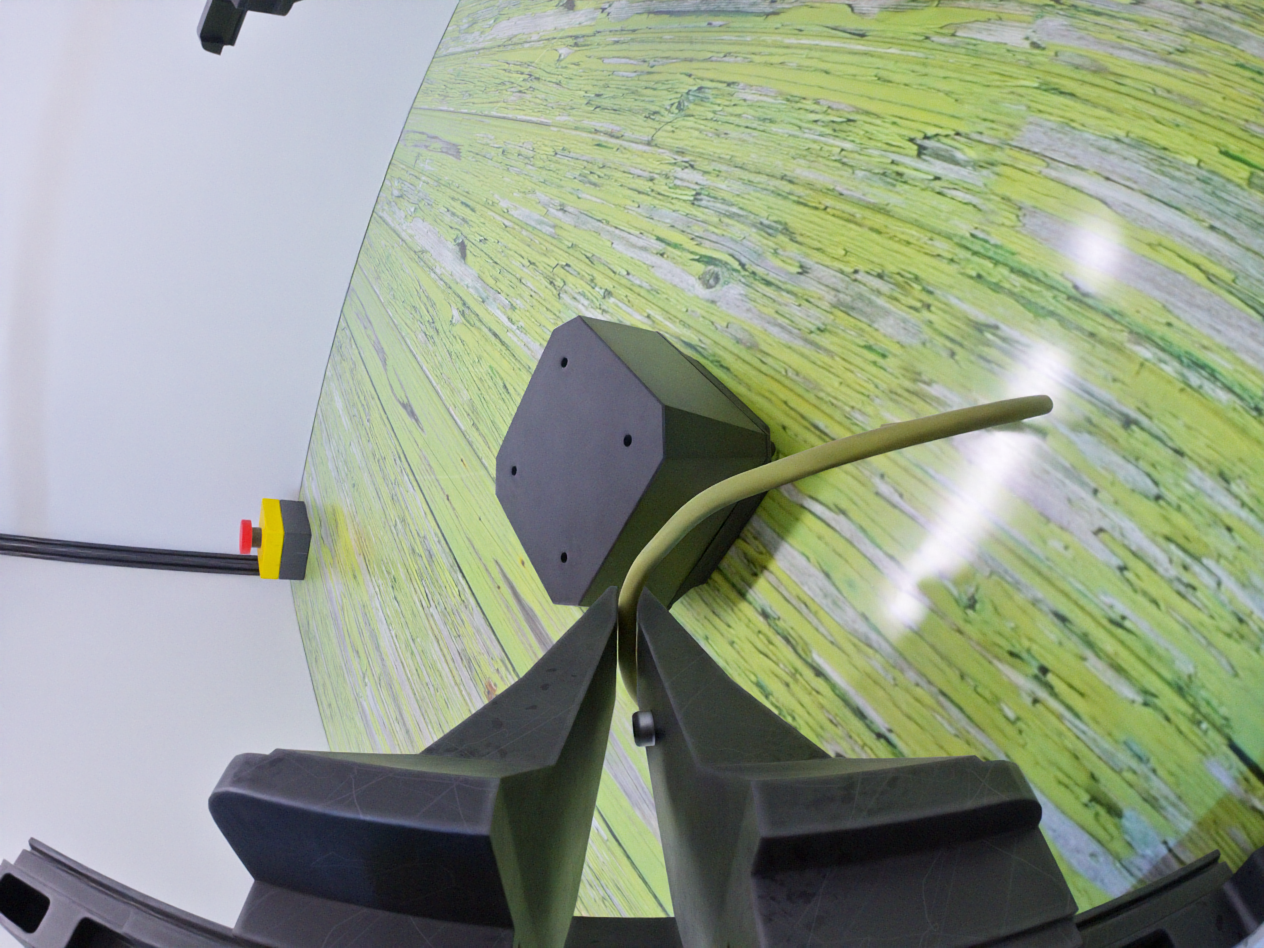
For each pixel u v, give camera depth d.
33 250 0.405
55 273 0.432
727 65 0.211
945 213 0.144
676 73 0.234
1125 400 0.107
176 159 0.456
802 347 0.179
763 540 0.184
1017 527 0.126
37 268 0.416
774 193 0.190
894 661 0.147
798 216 0.182
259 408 0.644
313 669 0.625
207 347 0.575
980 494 0.134
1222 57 0.075
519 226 0.325
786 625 0.175
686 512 0.095
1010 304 0.130
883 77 0.157
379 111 0.543
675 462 0.152
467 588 0.330
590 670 0.090
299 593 0.697
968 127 0.137
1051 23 0.112
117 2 0.327
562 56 0.315
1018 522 0.126
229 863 0.398
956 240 0.141
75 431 0.521
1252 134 0.074
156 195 0.462
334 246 0.599
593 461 0.171
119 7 0.332
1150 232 0.100
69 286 0.449
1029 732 0.116
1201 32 0.078
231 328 0.581
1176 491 0.096
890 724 0.145
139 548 0.628
